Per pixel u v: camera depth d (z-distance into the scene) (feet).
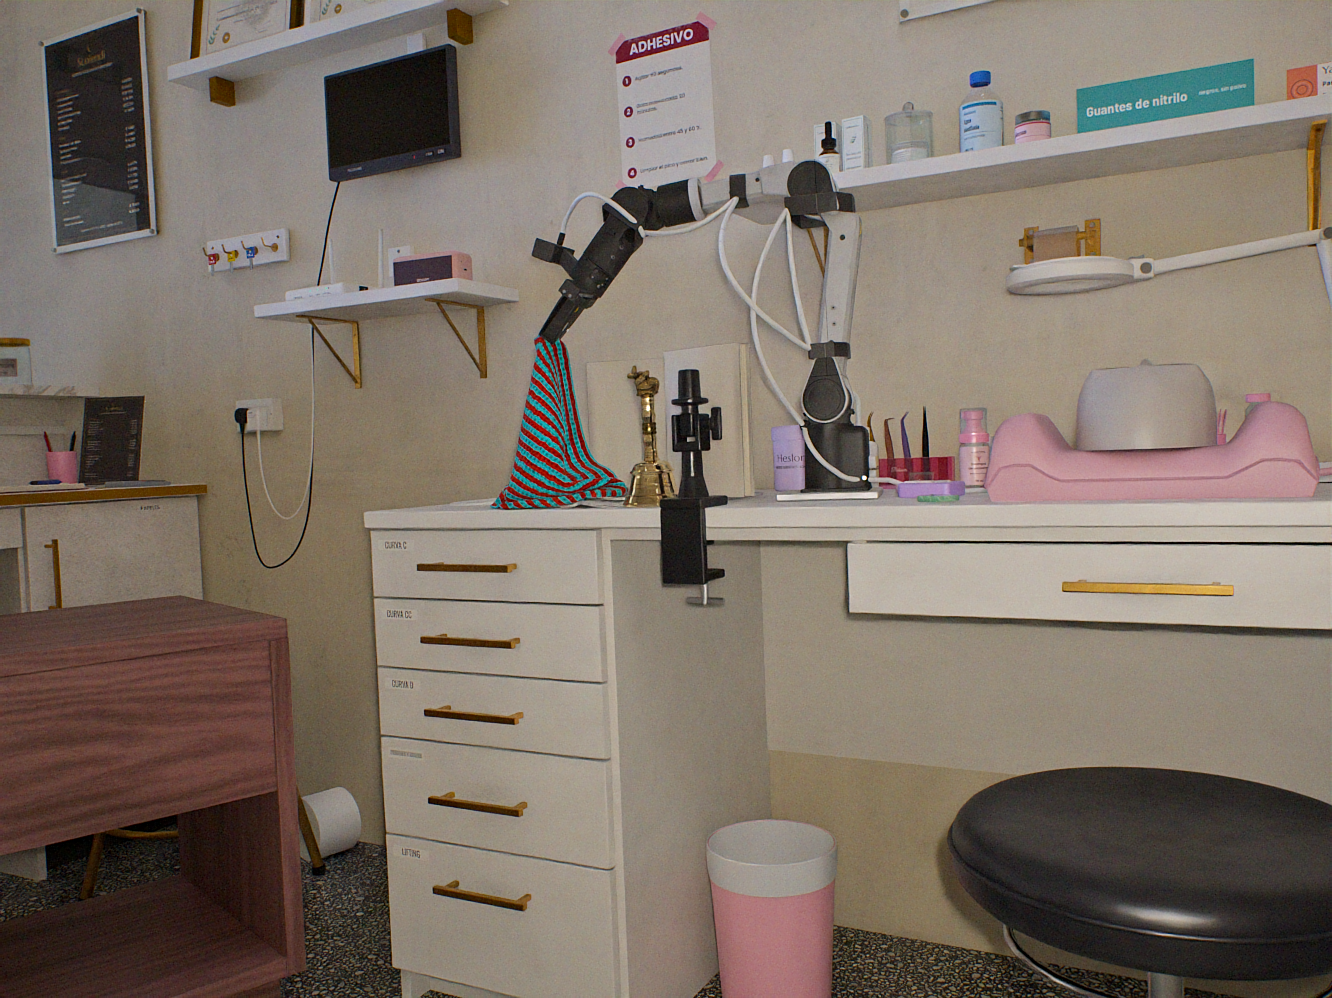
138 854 7.895
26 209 9.406
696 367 5.196
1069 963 5.686
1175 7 5.209
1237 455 3.814
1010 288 4.743
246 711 5.177
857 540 4.331
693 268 6.472
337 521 7.918
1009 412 5.672
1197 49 5.175
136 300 8.807
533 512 4.922
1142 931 2.510
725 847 5.570
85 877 6.960
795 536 4.450
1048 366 5.569
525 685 5.045
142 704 4.874
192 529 8.495
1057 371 5.550
